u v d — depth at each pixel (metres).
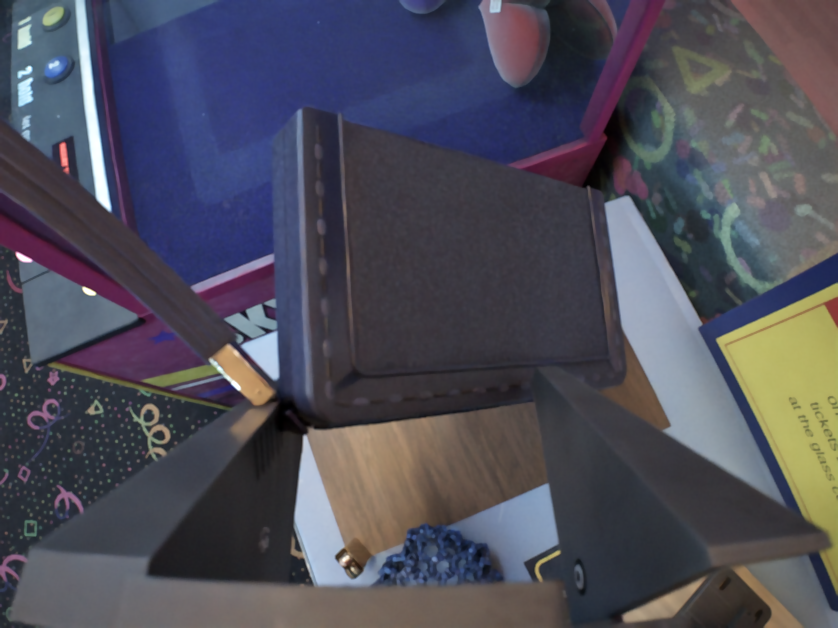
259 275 0.647
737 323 0.465
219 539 0.082
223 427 0.107
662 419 0.511
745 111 0.618
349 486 0.508
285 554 0.123
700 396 0.517
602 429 0.100
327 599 0.053
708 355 0.529
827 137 0.602
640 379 0.524
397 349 0.133
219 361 0.118
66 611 0.055
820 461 0.406
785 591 0.453
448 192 0.154
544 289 0.174
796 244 0.560
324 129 0.130
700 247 0.677
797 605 0.447
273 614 0.052
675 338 0.536
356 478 0.510
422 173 0.148
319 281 0.122
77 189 0.106
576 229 0.192
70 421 1.449
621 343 0.199
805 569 0.457
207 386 1.003
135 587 0.053
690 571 0.062
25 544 1.343
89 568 0.058
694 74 0.638
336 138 0.132
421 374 0.138
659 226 0.756
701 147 0.612
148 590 0.053
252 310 0.741
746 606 0.430
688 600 0.443
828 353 0.362
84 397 1.469
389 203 0.139
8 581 1.311
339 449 0.520
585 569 0.106
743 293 0.623
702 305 0.722
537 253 0.175
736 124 0.612
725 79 0.634
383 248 0.135
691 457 0.085
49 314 0.626
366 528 0.495
